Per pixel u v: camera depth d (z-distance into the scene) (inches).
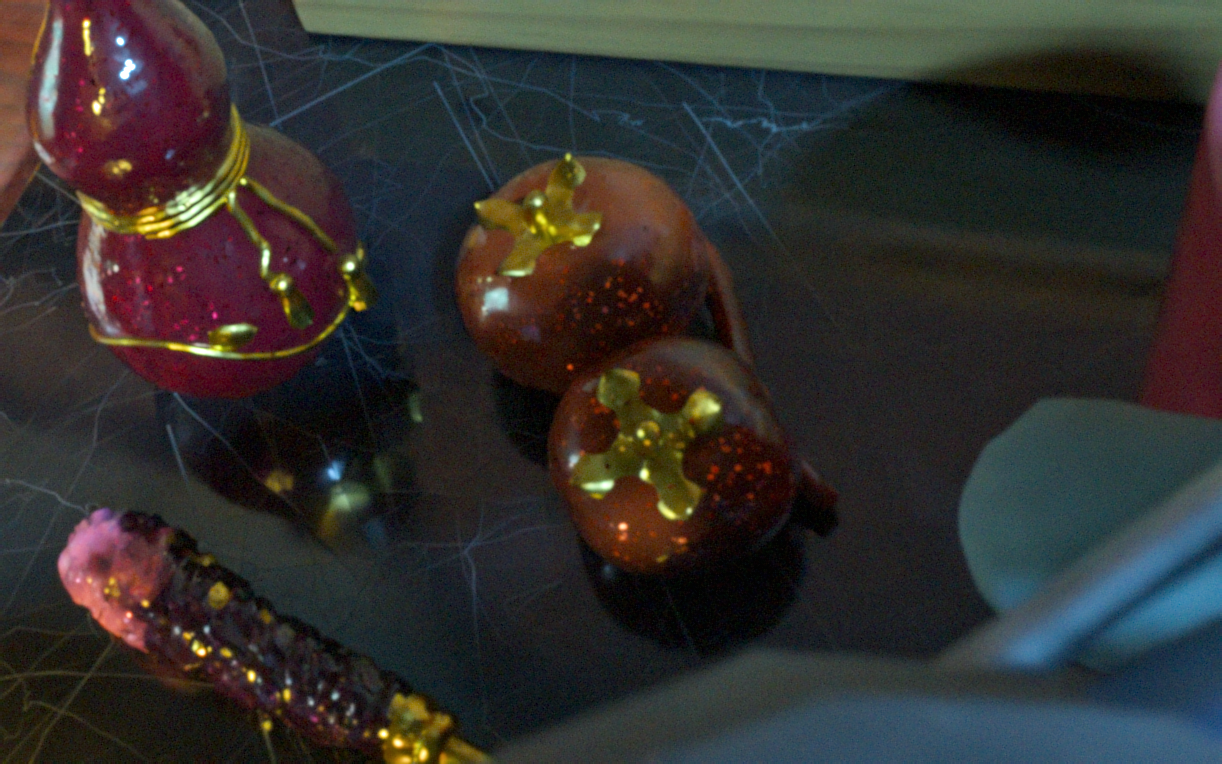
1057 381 9.45
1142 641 4.63
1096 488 4.71
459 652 9.62
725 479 8.62
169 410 11.60
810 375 10.03
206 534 10.79
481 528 10.11
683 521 8.69
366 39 13.50
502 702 9.32
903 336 9.99
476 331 10.08
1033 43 10.46
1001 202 10.37
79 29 9.18
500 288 9.82
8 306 12.87
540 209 9.68
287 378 10.84
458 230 11.78
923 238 10.40
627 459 8.92
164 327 10.29
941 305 10.04
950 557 8.99
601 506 8.93
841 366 10.00
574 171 9.99
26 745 10.20
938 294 10.09
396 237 11.94
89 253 10.58
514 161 12.04
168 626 9.65
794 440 8.94
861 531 9.26
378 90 13.05
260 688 9.24
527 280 9.69
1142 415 4.81
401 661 9.71
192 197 9.89
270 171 10.34
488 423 10.60
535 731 9.14
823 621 9.00
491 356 10.15
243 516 10.78
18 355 12.47
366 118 12.88
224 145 9.93
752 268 10.69
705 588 9.36
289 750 9.58
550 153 11.97
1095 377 9.39
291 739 9.62
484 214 10.19
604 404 9.06
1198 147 6.16
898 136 10.99
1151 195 10.04
